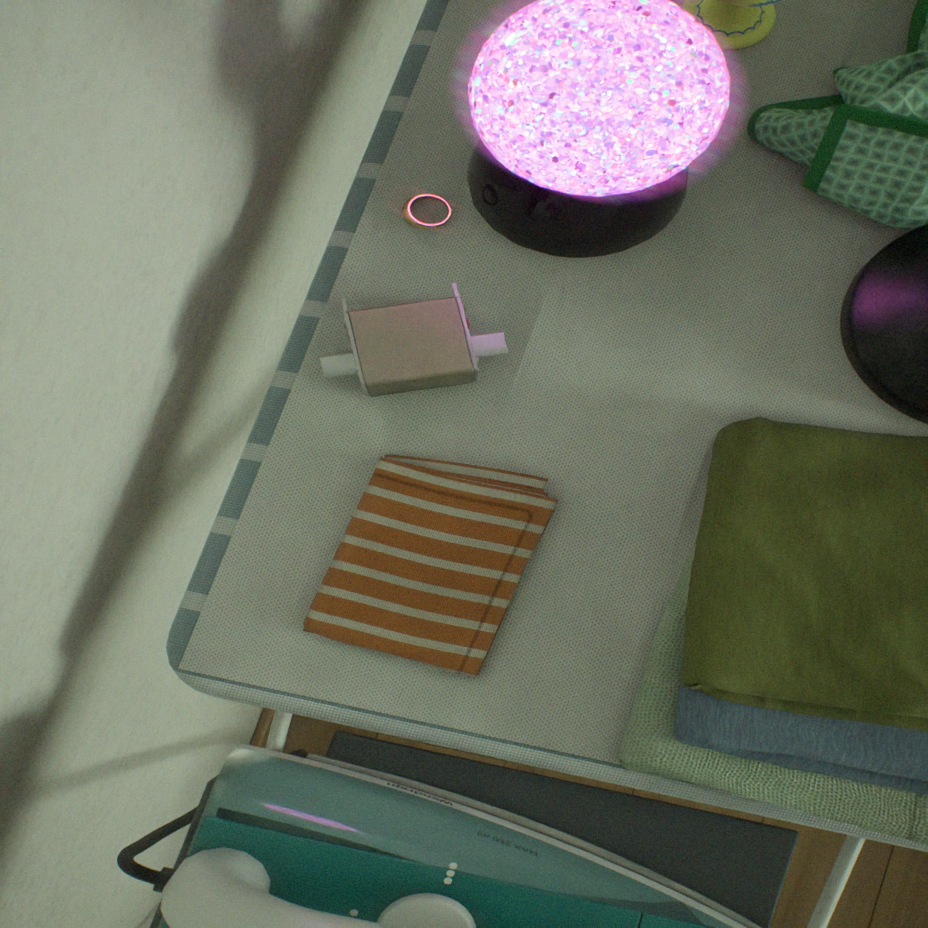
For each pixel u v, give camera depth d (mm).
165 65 469
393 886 510
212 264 616
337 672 581
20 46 361
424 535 584
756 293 612
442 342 577
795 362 607
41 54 375
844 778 564
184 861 507
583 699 580
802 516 565
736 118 627
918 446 591
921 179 577
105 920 950
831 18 636
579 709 579
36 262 423
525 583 589
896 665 556
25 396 454
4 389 434
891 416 602
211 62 515
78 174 430
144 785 910
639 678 582
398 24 823
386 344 577
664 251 616
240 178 610
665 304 611
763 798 558
